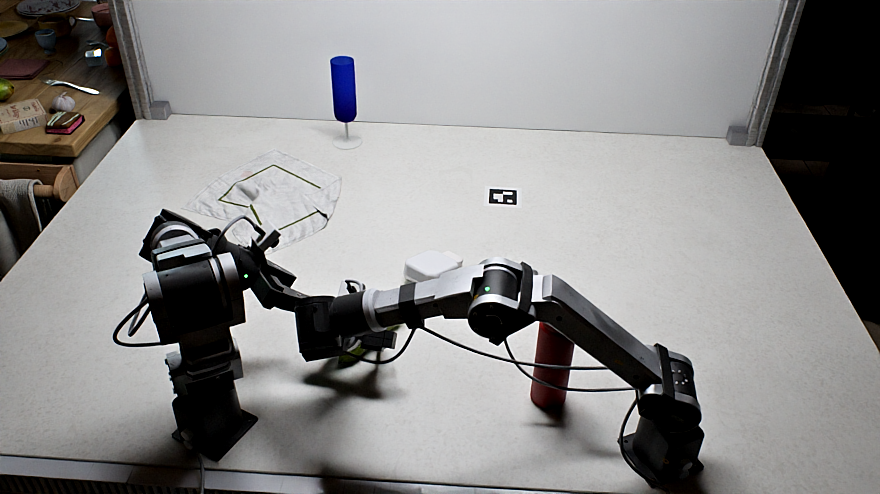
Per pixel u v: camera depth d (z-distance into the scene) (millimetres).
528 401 1160
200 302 766
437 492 1028
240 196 1605
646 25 1710
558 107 1844
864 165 2356
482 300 912
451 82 1822
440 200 1613
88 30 2292
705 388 1188
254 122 1887
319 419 1124
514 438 1102
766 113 1777
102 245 1462
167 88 1877
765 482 1046
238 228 1504
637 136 1864
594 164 1748
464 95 1841
